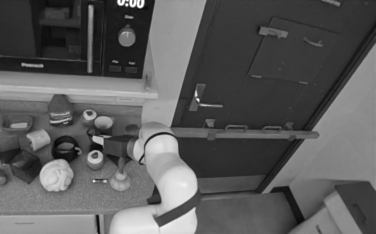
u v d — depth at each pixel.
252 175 2.044
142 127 0.673
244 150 1.766
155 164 0.551
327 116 1.637
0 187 0.842
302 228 1.636
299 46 1.216
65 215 0.907
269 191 2.267
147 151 0.596
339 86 1.447
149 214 0.480
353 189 1.399
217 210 2.032
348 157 1.673
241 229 1.953
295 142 1.793
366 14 1.154
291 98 1.485
